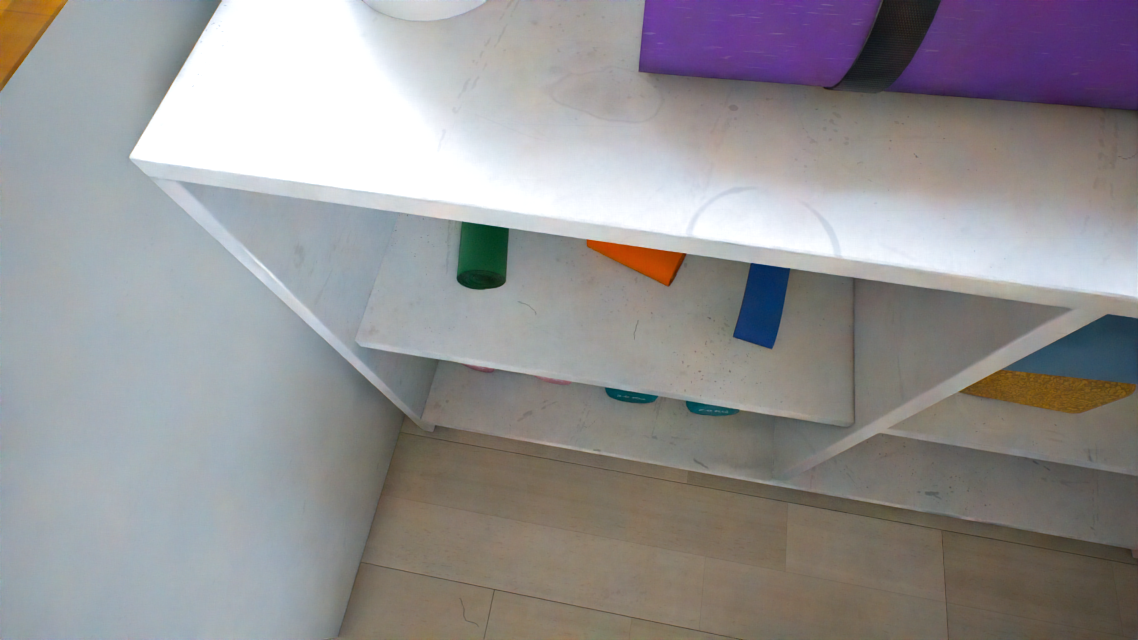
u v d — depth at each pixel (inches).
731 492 35.13
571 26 14.65
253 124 13.65
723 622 32.40
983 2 10.26
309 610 28.73
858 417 22.23
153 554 17.97
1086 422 22.17
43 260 13.26
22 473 13.54
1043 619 32.07
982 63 11.11
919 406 18.76
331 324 22.26
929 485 32.17
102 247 14.66
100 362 15.11
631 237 12.56
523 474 35.86
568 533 34.44
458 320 24.50
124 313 15.60
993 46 10.78
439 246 25.95
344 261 22.50
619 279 25.08
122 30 14.29
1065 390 20.38
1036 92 11.73
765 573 33.33
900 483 32.25
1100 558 33.25
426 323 24.48
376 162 13.12
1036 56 10.83
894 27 10.65
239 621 23.02
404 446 36.73
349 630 32.71
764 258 12.37
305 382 25.10
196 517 19.63
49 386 13.86
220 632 21.92
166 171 13.58
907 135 13.05
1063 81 11.27
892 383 19.89
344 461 30.00
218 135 13.54
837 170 12.72
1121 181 12.43
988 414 22.38
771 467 32.77
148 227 15.93
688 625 32.39
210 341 18.99
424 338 24.22
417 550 34.28
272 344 22.34
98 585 16.13
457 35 14.63
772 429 33.61
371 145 13.31
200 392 18.89
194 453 19.06
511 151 13.15
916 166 12.71
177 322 17.48
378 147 13.29
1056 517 31.36
